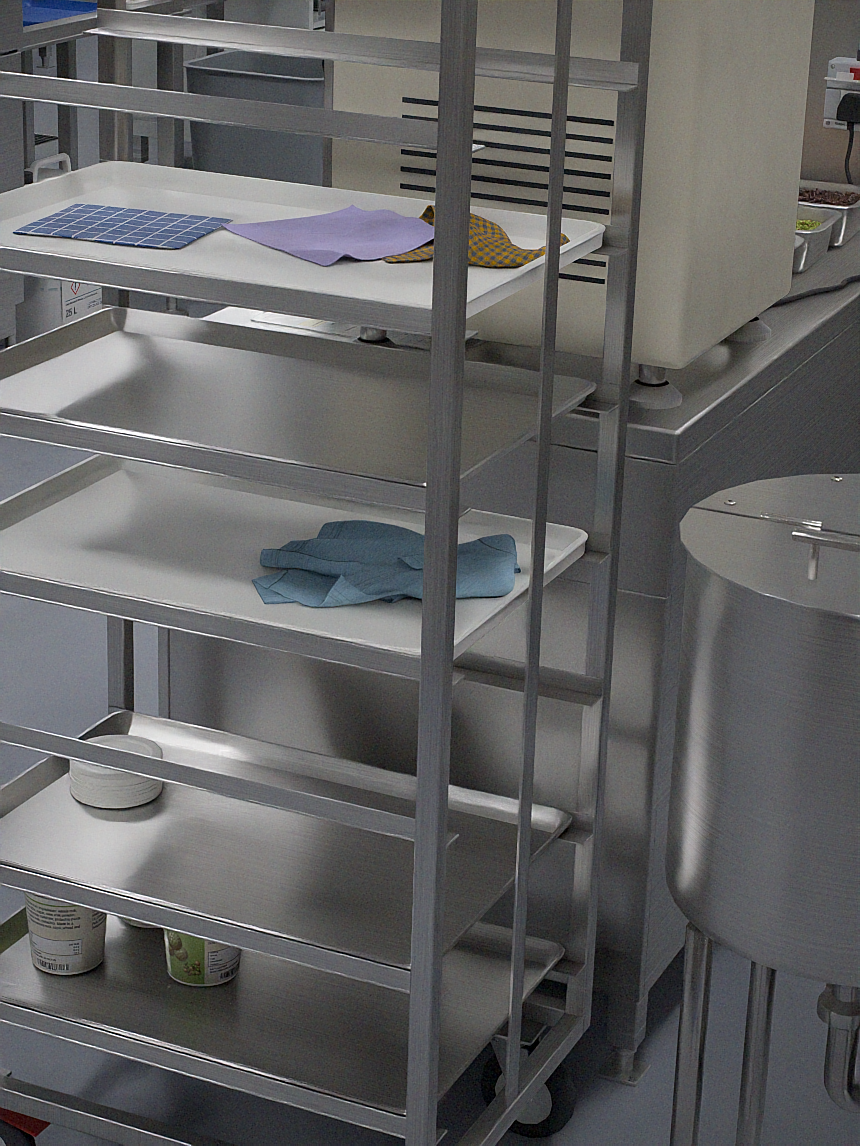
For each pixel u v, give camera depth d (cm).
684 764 234.7
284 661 309.8
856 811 220.8
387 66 285.5
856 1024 246.3
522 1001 276.8
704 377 298.7
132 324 286.8
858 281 347.0
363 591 253.0
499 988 283.6
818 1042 321.0
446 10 212.3
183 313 648.6
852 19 405.6
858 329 343.7
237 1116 300.7
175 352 278.9
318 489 235.5
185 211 268.3
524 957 290.2
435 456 226.1
